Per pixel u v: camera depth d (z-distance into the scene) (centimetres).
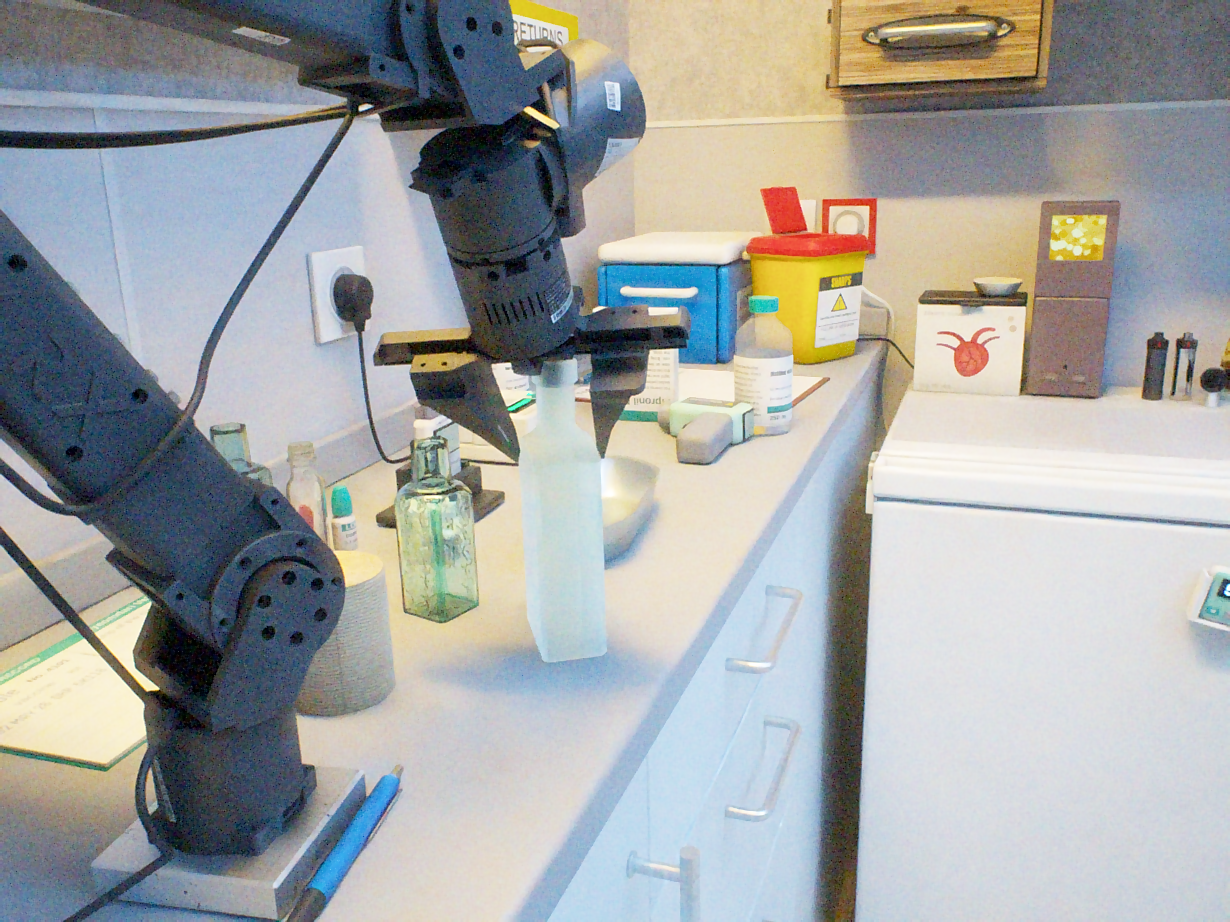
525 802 50.4
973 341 154.6
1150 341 147.8
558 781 52.0
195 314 83.9
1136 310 158.8
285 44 41.2
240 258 88.4
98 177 74.0
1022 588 121.6
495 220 48.7
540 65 48.6
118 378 37.8
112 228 75.3
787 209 154.4
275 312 93.1
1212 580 112.5
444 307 121.4
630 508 91.1
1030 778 127.6
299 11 40.0
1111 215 143.7
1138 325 159.2
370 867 46.1
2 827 49.6
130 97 75.8
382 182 107.6
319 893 43.3
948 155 161.8
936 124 161.2
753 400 112.3
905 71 145.5
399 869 45.9
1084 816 126.5
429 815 49.6
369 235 106.1
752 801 96.7
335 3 40.9
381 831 48.5
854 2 145.3
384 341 57.9
